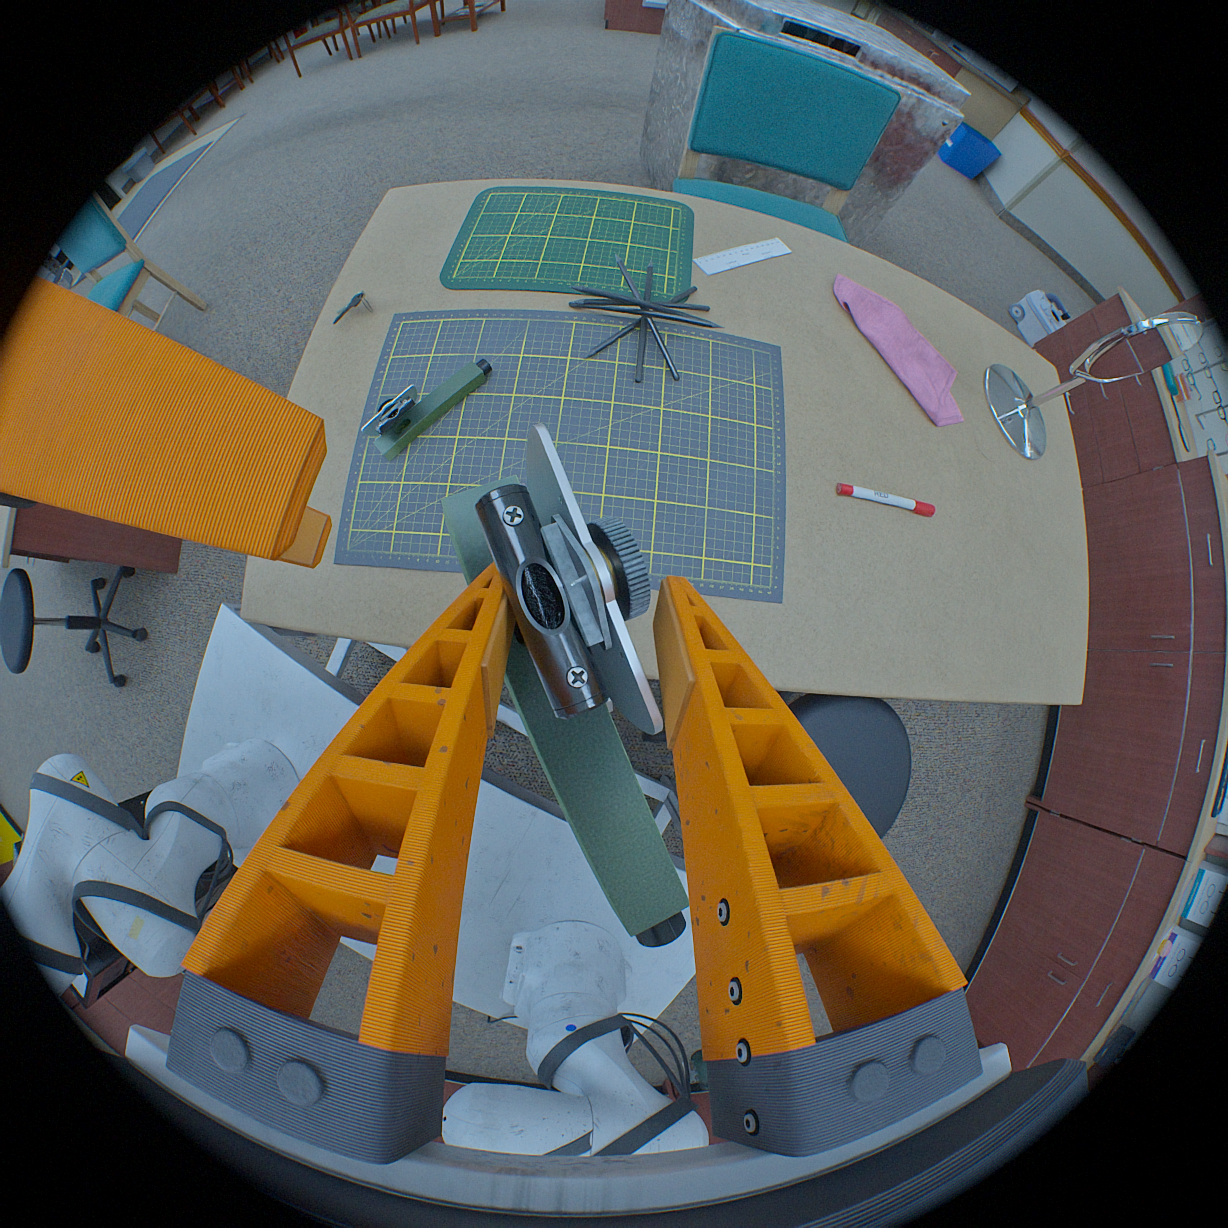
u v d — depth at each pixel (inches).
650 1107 10.03
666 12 18.22
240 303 43.18
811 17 10.93
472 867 21.85
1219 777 15.74
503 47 47.73
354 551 16.17
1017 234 57.78
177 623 42.13
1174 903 15.25
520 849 22.09
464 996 21.47
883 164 27.88
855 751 25.52
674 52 23.34
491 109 46.99
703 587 17.19
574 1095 10.54
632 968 22.36
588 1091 11.56
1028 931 39.60
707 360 17.45
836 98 16.24
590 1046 13.18
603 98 48.79
